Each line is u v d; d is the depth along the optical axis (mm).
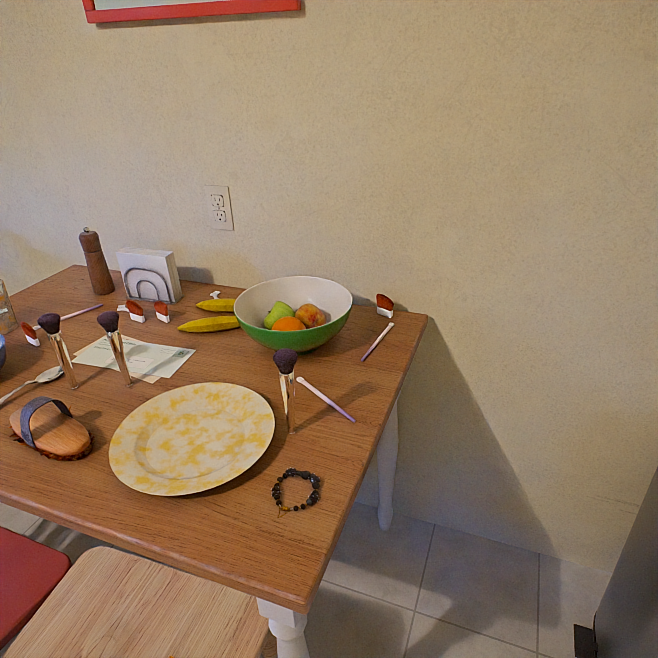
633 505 1248
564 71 861
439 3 878
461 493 1440
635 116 856
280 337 936
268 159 1142
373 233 1139
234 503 710
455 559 1437
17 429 821
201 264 1368
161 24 1077
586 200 947
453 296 1144
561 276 1034
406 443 1421
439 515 1518
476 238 1059
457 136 974
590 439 1199
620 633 1045
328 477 745
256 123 1110
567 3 815
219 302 1195
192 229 1320
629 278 988
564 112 891
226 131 1145
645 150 875
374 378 956
